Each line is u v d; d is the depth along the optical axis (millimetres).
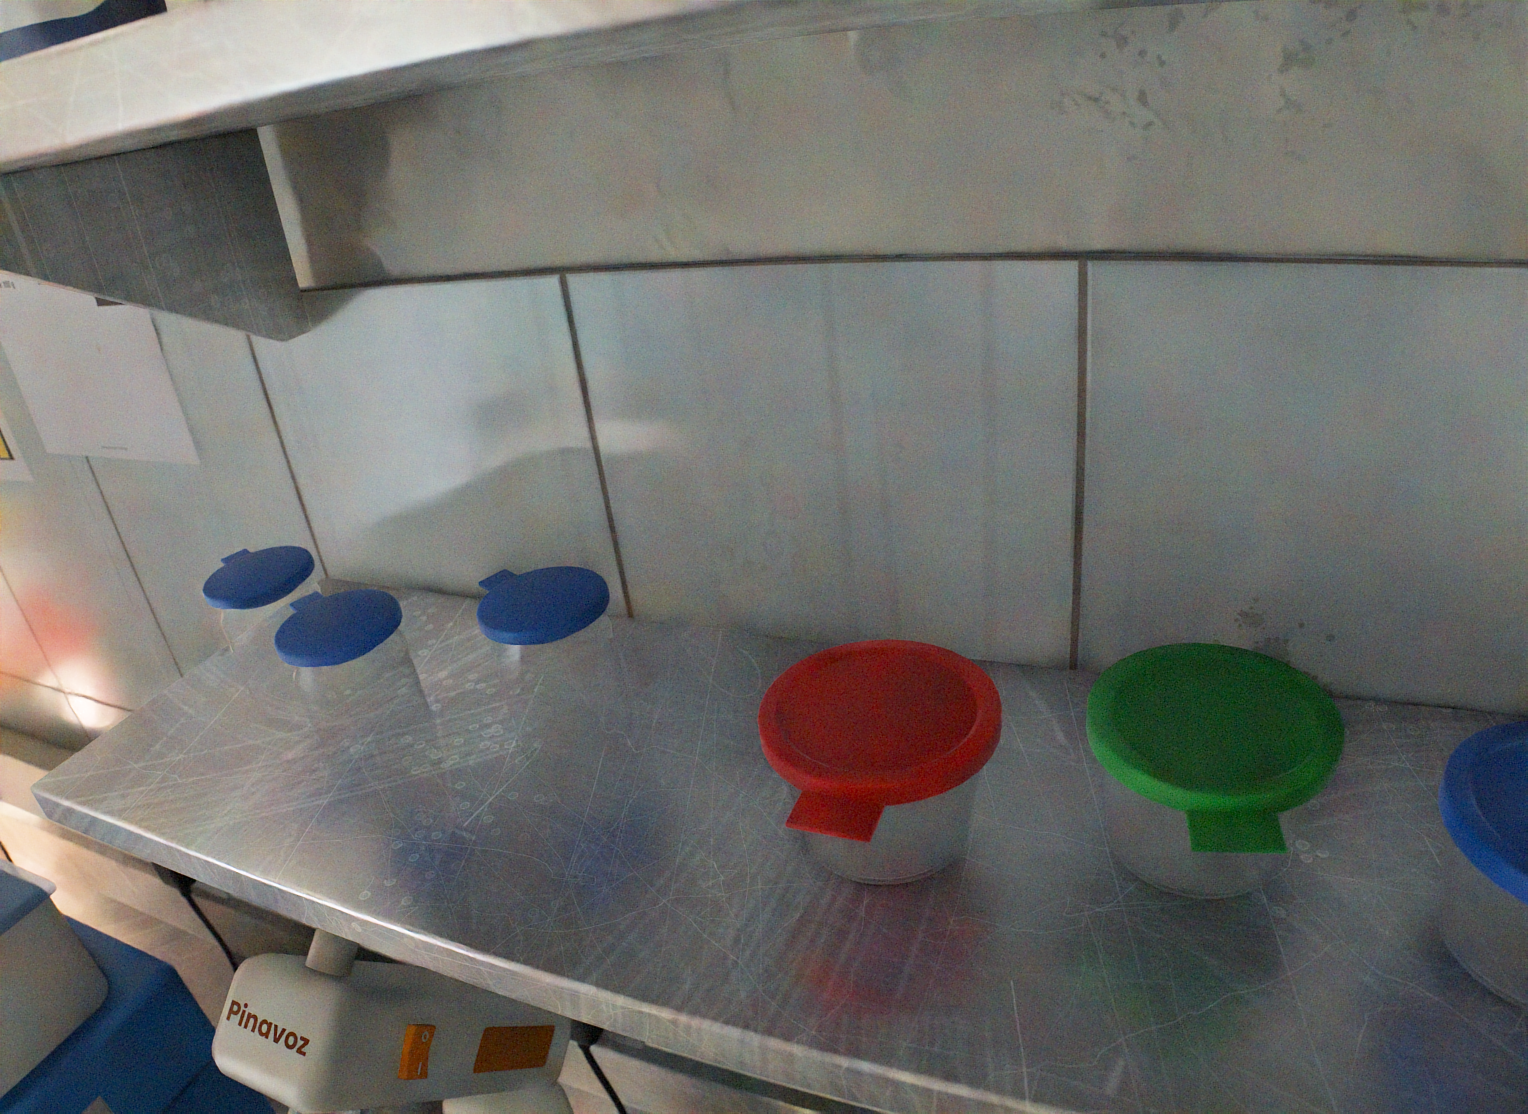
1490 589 381
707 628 544
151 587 769
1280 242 360
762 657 512
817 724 361
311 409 593
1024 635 479
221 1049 440
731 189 435
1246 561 419
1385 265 343
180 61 210
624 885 377
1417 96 319
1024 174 386
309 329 554
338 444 598
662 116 430
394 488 597
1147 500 424
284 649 415
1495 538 371
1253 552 415
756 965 336
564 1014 348
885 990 320
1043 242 396
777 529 504
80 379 674
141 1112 688
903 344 433
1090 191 379
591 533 552
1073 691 455
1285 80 333
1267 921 322
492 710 494
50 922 640
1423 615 398
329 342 561
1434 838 342
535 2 174
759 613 534
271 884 395
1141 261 378
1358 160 336
